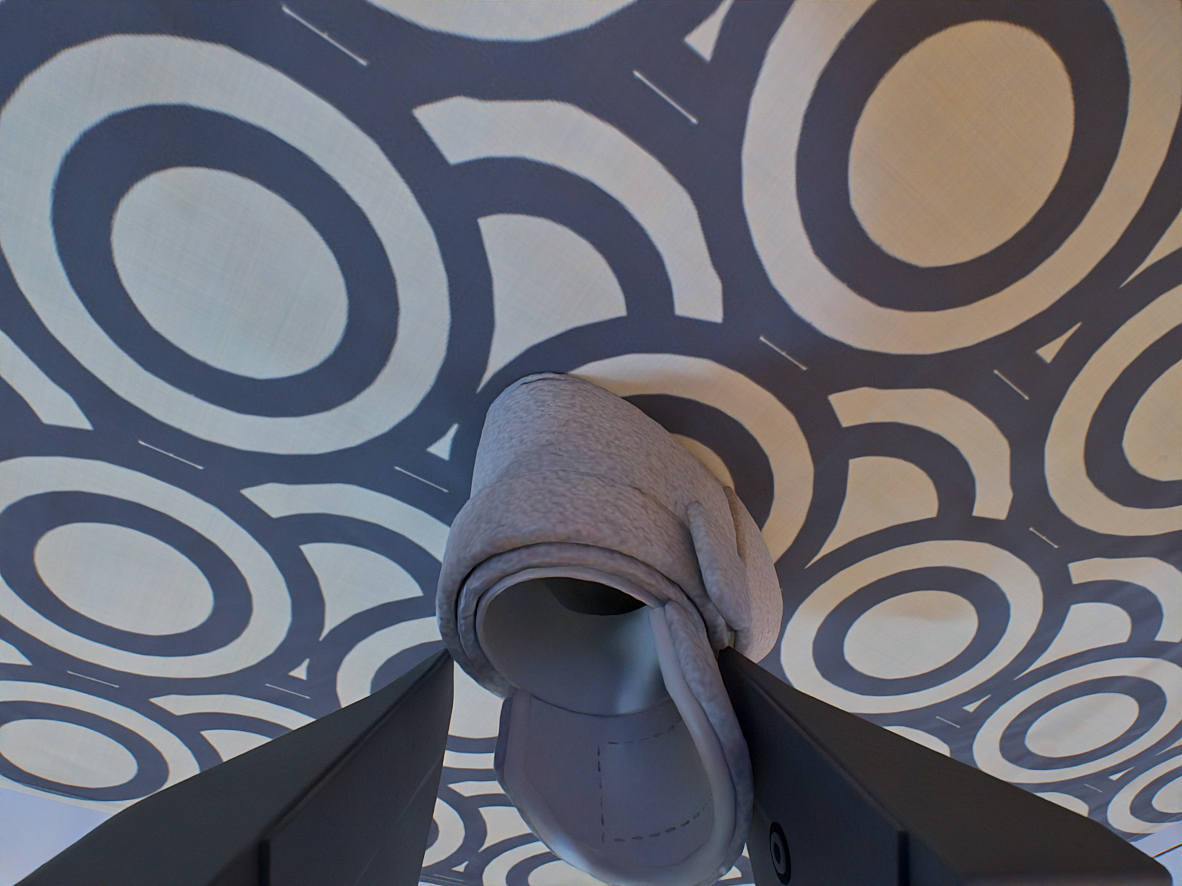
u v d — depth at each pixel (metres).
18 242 0.140
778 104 0.133
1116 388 0.180
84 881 0.052
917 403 0.179
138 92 0.125
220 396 0.165
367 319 0.156
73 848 0.057
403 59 0.125
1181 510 0.209
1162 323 0.168
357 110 0.130
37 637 0.213
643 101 0.132
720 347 0.165
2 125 0.127
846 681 0.253
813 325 0.163
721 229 0.148
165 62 0.123
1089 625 0.242
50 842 0.295
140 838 0.058
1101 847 0.056
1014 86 0.134
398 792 0.094
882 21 0.126
